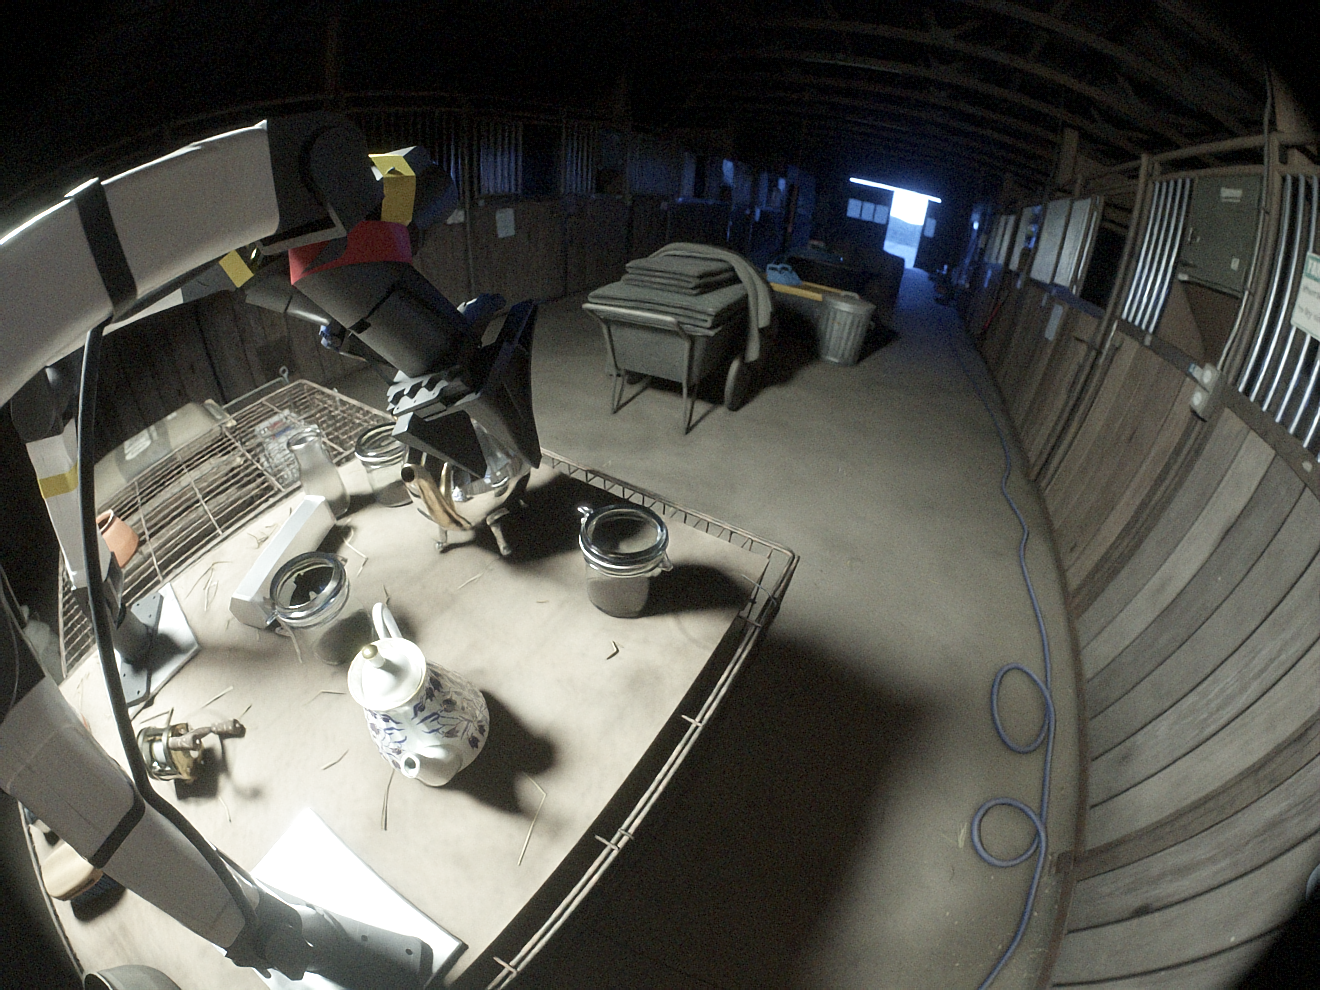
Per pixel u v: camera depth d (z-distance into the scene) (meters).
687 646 0.471
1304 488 0.295
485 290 3.712
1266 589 0.396
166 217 0.073
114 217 0.050
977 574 1.647
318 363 2.643
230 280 0.265
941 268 13.868
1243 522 0.537
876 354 3.893
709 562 0.572
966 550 1.766
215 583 0.450
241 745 0.296
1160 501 0.991
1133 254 1.235
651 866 0.830
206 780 0.250
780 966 0.614
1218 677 0.486
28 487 0.793
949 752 1.046
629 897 0.763
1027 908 0.587
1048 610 1.479
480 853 0.281
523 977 0.264
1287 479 0.362
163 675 0.313
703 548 0.591
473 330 0.255
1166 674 0.710
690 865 0.835
